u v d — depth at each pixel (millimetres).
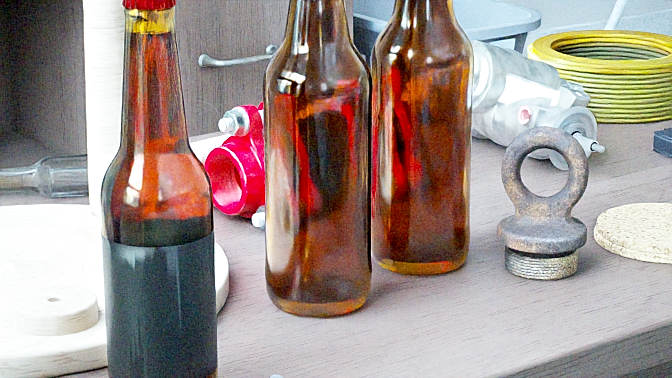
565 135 1063
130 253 835
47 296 963
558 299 1043
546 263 1071
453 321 1008
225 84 2551
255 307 1030
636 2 3630
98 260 1063
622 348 989
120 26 1066
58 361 924
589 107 1457
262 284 1070
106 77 1071
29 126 2697
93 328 951
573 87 1424
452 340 979
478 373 932
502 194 1256
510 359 951
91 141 1089
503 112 1342
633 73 1439
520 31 2734
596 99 1452
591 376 979
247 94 2580
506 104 1343
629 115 1452
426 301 1040
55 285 981
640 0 3636
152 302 841
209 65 2504
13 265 1054
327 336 985
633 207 1187
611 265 1104
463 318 1012
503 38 2743
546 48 1505
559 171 1315
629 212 1176
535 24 2761
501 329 995
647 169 1320
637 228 1142
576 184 1070
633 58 1567
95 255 1072
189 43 2493
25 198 1248
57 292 969
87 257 1068
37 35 2603
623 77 1440
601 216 1167
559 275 1077
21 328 945
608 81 1443
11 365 917
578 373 971
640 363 1003
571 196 1073
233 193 1206
